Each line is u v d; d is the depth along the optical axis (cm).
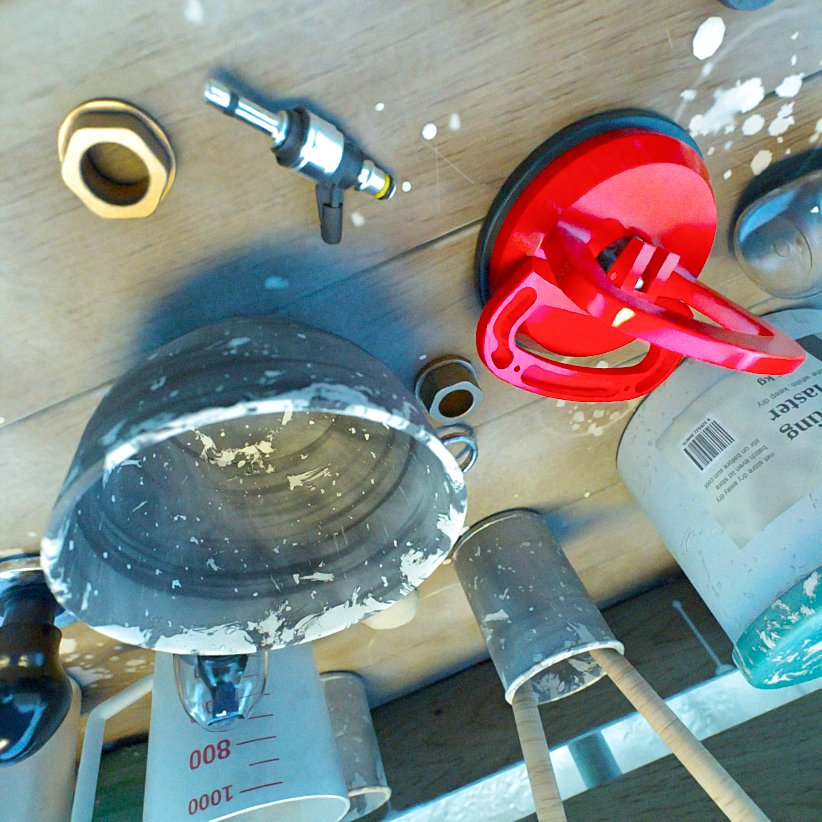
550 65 21.0
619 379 27.7
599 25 20.6
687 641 55.7
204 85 16.8
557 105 22.1
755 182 27.5
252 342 18.3
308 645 37.0
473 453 33.1
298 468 29.5
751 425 30.4
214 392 15.9
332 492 28.8
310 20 18.0
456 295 26.9
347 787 43.7
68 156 16.8
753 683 31.5
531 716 34.4
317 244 23.1
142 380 17.7
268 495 28.9
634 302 18.2
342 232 23.0
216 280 22.9
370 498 27.9
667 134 23.4
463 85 20.6
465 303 27.3
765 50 23.1
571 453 38.6
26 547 29.7
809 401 29.2
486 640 37.7
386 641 50.0
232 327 19.3
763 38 22.7
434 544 24.1
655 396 35.7
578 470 40.3
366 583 26.1
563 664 39.8
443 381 28.2
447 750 55.5
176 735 30.2
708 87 23.5
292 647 35.0
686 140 23.8
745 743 49.2
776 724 49.4
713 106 24.1
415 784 54.3
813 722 48.8
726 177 26.8
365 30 18.6
